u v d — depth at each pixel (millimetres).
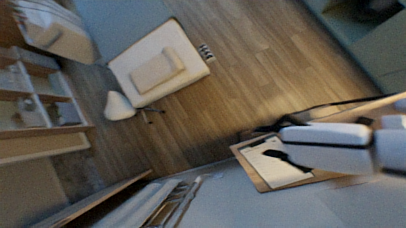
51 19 1002
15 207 1821
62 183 2302
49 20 1009
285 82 1263
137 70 927
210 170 1289
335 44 1143
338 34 1042
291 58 1241
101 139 1990
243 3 1341
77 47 1212
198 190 940
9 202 1805
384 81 958
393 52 818
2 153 1335
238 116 1401
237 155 665
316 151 191
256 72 1333
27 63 1746
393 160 126
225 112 1439
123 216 767
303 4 1196
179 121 1603
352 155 159
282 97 1276
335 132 168
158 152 1708
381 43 842
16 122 1503
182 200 755
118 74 1003
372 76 1066
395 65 847
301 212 460
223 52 1418
